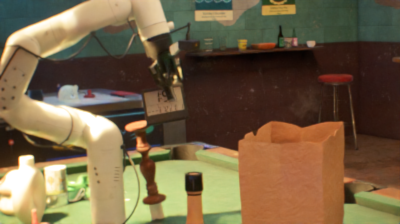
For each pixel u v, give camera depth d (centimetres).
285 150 132.8
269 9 754.6
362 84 833.2
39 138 464.8
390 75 795.0
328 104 814.4
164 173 280.9
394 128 799.0
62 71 632.2
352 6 820.5
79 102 524.3
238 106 745.1
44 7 615.8
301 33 782.3
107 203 193.7
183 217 217.4
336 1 806.1
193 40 185.6
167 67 187.3
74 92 530.9
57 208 229.9
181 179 269.6
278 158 133.7
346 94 828.4
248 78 748.7
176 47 186.2
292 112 786.2
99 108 488.4
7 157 452.6
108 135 190.6
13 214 219.9
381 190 226.9
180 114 187.7
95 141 190.1
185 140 666.5
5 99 173.4
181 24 697.1
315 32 793.3
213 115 728.9
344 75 730.3
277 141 157.0
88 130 193.3
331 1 802.0
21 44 171.8
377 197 219.0
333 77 721.9
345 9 814.9
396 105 792.7
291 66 779.1
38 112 184.4
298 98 789.0
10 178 220.0
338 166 145.7
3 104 173.6
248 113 753.2
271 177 133.5
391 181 599.9
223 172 280.2
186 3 697.8
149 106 188.0
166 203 234.5
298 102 789.5
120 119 498.4
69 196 242.1
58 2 622.8
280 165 133.8
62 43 181.0
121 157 195.5
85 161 287.1
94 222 195.7
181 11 695.6
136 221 213.8
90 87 649.5
